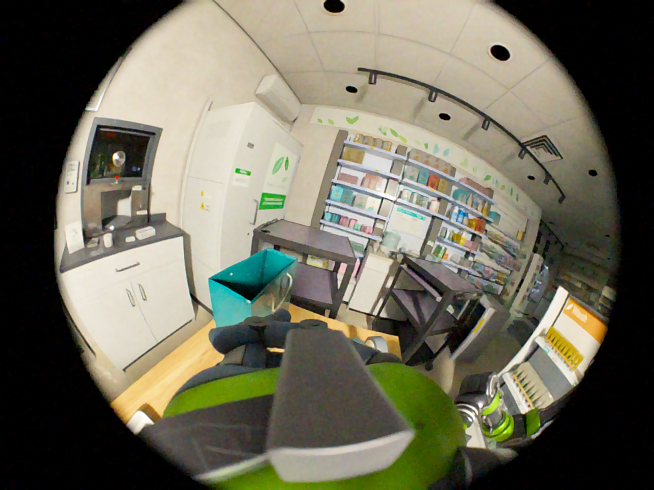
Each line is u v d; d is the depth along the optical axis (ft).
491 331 3.531
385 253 6.183
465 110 3.342
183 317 2.648
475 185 5.347
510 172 4.872
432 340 5.441
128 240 1.183
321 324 0.282
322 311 5.272
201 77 1.613
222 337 0.169
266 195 4.314
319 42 2.296
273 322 0.256
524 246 5.354
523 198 5.263
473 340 3.824
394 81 3.594
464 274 6.585
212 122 2.518
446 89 2.894
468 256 6.421
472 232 6.272
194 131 2.538
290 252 8.347
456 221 5.944
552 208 3.768
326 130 6.817
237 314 0.799
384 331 4.921
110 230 0.896
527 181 4.255
